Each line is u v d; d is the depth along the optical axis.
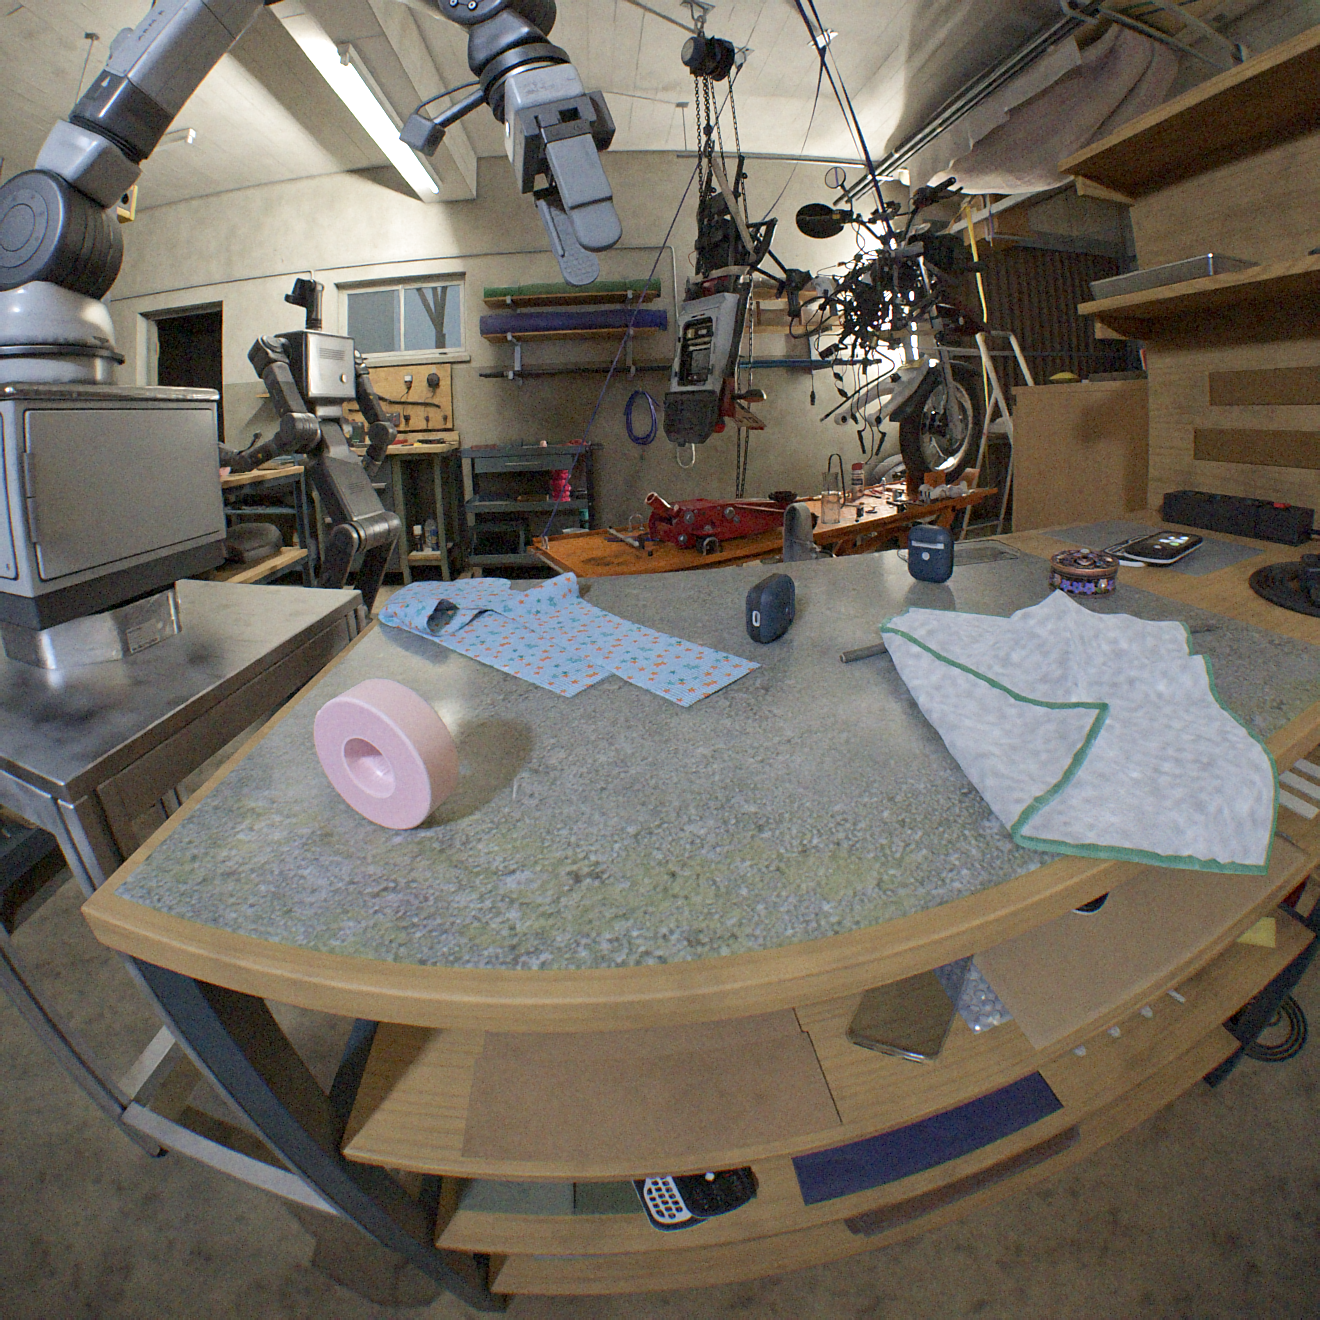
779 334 3.918
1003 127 2.354
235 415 3.651
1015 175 2.419
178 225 3.573
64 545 0.311
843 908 0.162
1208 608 0.339
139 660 0.365
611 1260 0.207
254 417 3.663
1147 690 0.245
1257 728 0.180
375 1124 0.172
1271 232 0.451
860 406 2.682
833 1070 0.219
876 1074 0.208
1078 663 0.291
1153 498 0.697
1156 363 0.684
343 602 0.565
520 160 0.372
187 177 3.227
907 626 0.397
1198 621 0.320
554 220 0.418
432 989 0.131
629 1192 0.223
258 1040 0.146
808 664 0.382
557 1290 0.164
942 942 0.140
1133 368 4.125
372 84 2.123
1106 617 0.315
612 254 3.826
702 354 2.171
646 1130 0.187
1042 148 2.203
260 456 1.632
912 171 3.175
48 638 0.315
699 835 0.215
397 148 2.847
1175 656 0.275
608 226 0.334
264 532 2.123
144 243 3.550
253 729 1.566
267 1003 0.594
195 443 0.480
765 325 3.554
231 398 3.646
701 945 0.153
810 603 0.509
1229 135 0.461
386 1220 0.137
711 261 2.332
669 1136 0.182
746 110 3.256
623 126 3.449
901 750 0.261
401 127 2.551
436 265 3.741
